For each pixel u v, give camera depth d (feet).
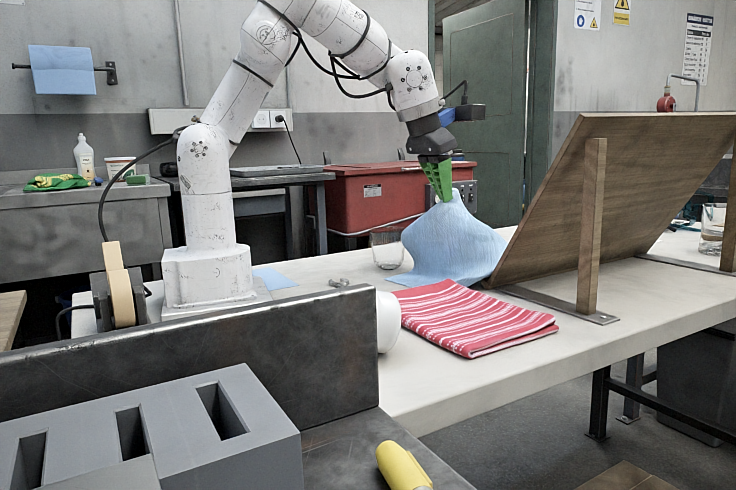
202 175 2.581
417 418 1.693
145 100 7.899
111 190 6.115
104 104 7.634
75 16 7.274
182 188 2.631
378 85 2.971
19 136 7.184
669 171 2.933
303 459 0.890
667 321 2.368
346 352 0.993
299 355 0.943
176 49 7.996
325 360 0.973
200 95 8.285
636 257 3.534
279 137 9.059
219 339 0.862
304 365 0.952
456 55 14.734
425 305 2.567
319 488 0.815
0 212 5.625
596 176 2.287
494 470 5.283
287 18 2.526
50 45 7.186
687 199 3.316
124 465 0.443
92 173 7.376
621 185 2.789
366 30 2.571
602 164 2.291
